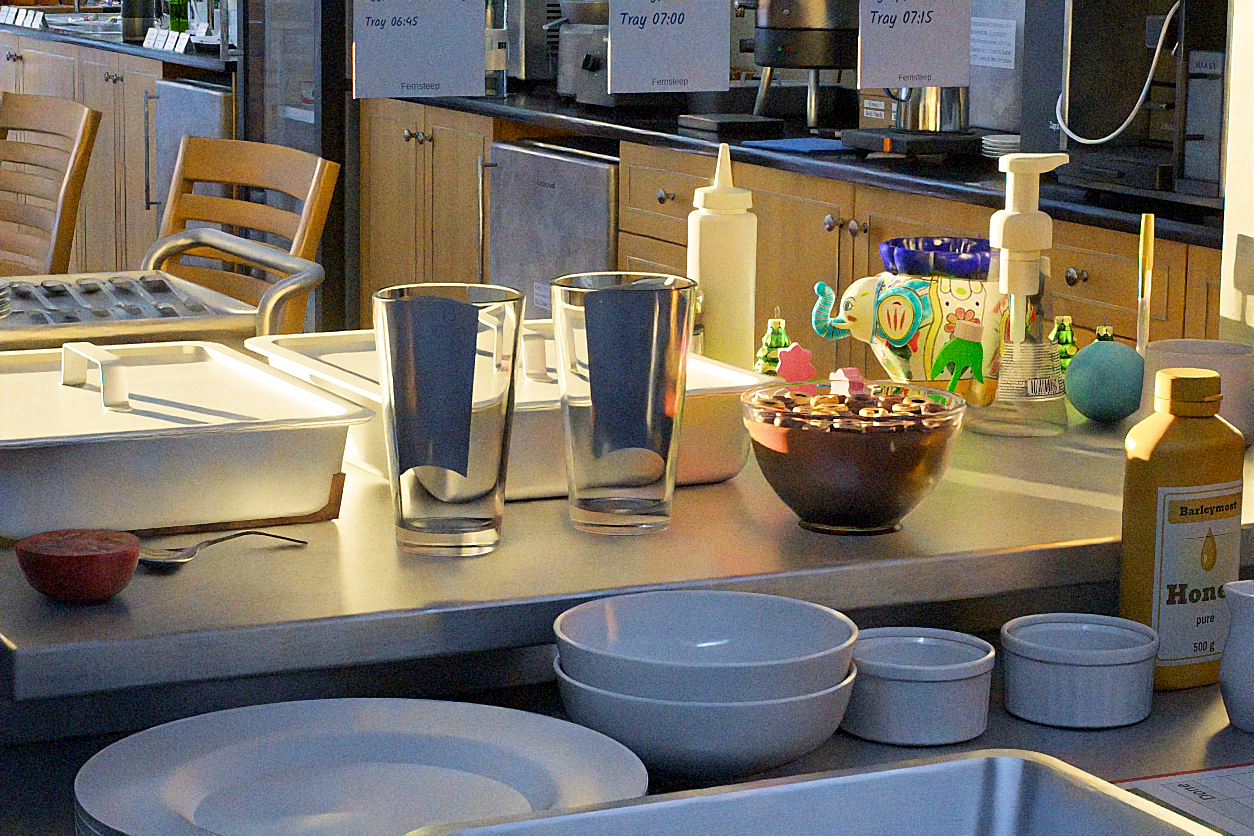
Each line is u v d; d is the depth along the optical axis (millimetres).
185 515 1735
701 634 1622
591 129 5962
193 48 8223
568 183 6117
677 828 1295
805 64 5754
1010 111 5254
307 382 1877
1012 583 1744
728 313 2186
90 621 1533
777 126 5759
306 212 4418
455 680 1698
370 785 1440
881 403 1795
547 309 6250
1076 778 1336
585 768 1424
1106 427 2138
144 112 8337
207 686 1630
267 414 1791
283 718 1499
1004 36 5254
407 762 1477
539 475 1839
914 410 1774
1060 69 4790
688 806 1297
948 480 1936
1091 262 4508
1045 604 1878
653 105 6205
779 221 5365
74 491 1699
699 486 1905
